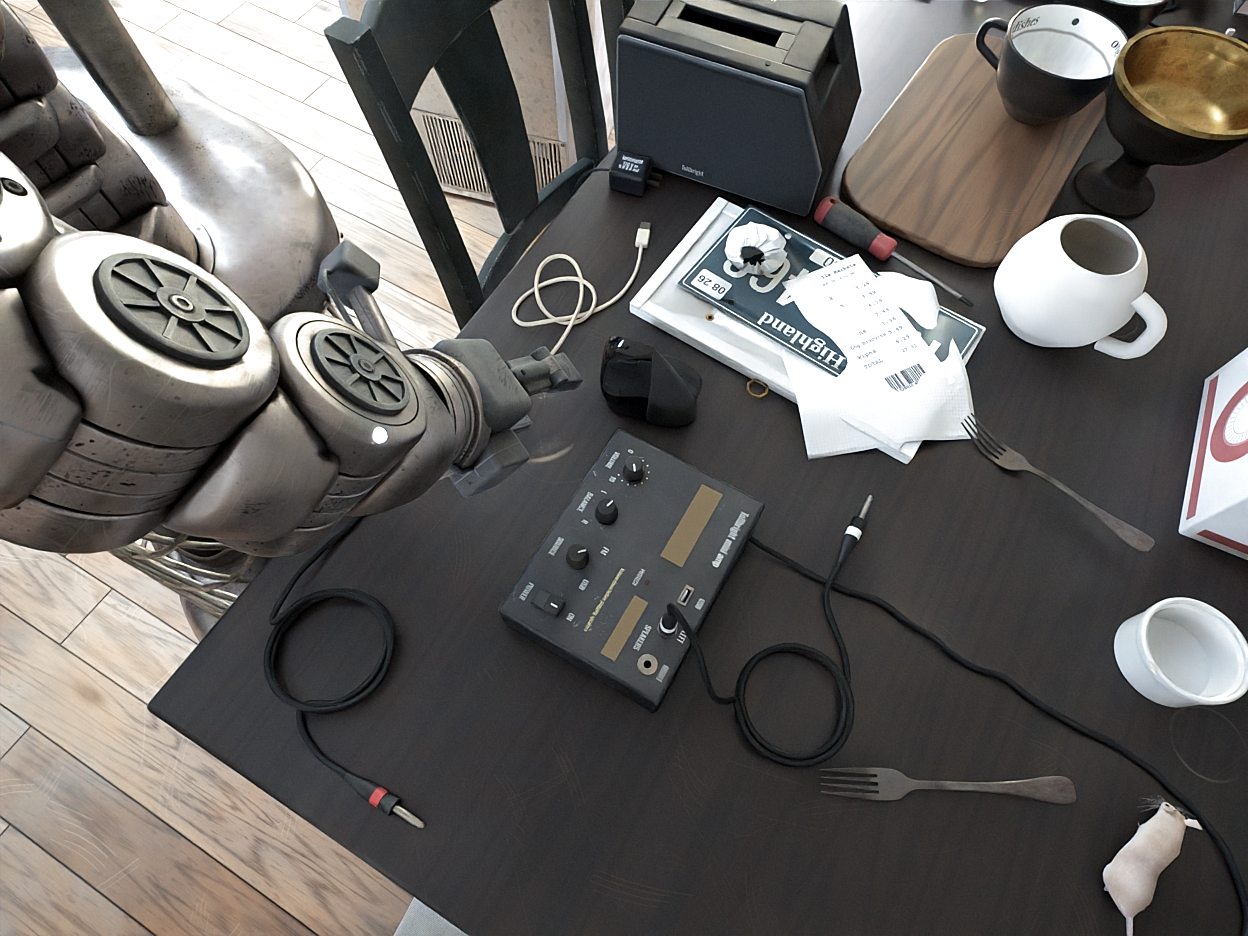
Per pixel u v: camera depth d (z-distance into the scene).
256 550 0.297
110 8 0.686
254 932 1.229
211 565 1.278
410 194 0.874
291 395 0.262
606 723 0.646
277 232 0.726
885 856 0.606
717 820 0.615
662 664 0.618
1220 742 0.651
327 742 0.636
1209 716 0.660
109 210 0.609
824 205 0.875
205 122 0.786
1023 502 0.747
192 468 0.248
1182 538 0.733
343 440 0.270
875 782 0.630
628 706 0.653
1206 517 0.701
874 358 0.795
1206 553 0.727
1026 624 0.692
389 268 1.839
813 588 0.703
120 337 0.210
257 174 0.756
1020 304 0.775
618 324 0.833
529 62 1.528
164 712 0.644
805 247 0.863
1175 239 0.902
